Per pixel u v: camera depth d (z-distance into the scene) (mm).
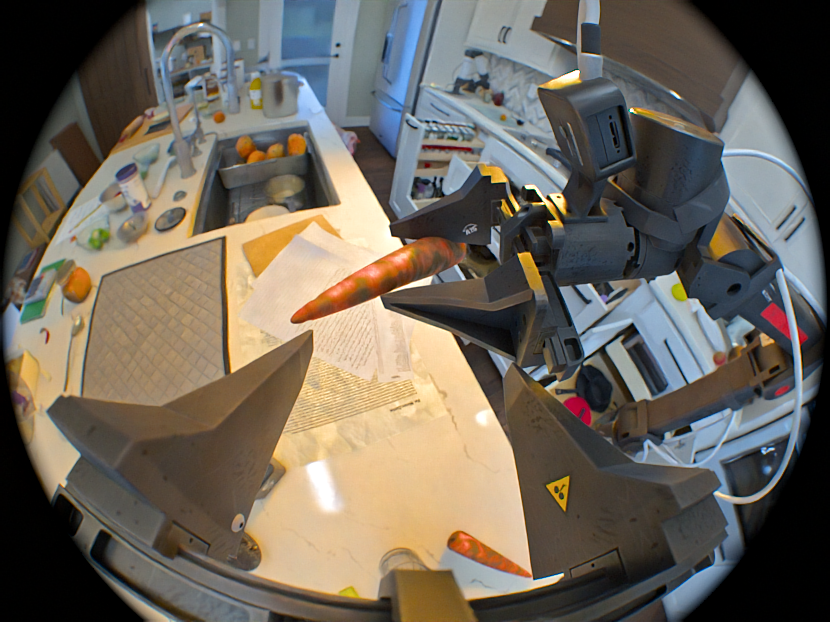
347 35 2081
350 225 634
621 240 128
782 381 110
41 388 207
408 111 2164
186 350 377
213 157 819
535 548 62
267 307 464
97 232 408
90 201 514
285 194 1019
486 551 282
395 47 1886
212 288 452
